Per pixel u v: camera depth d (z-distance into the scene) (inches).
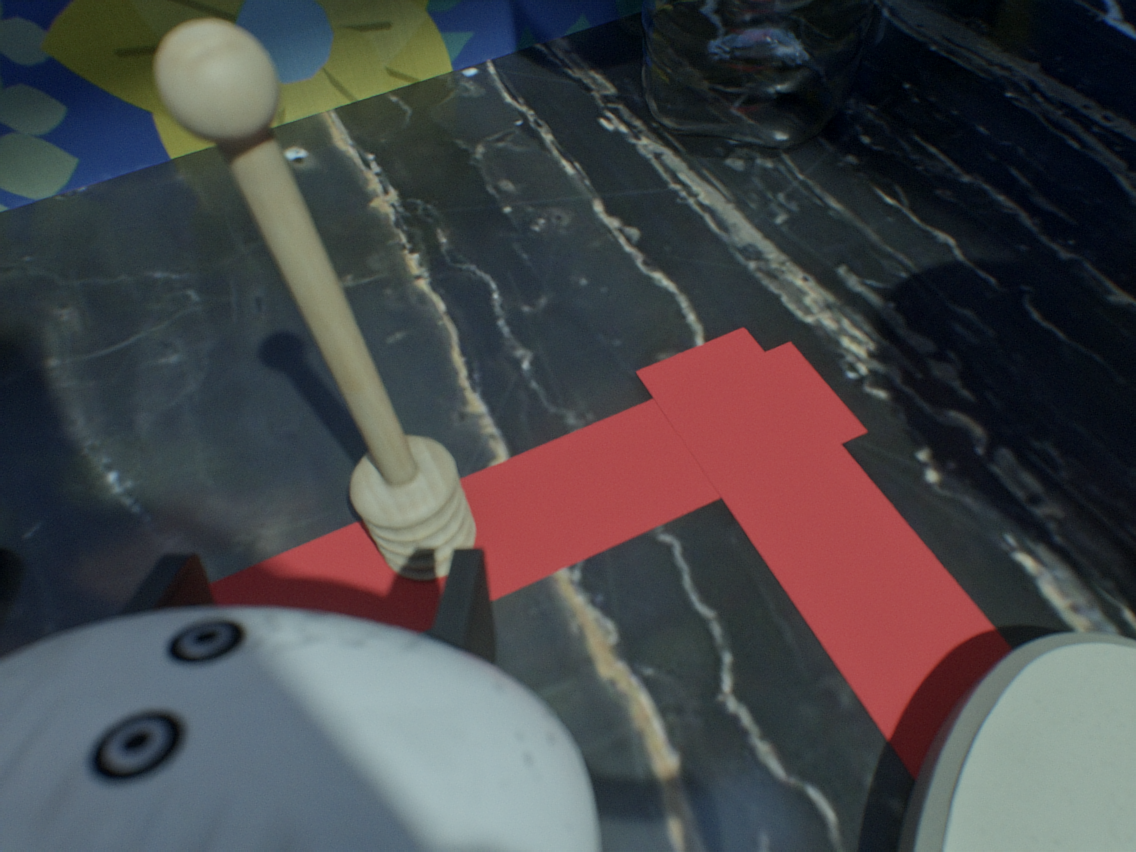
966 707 5.30
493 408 7.56
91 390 8.05
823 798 5.44
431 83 10.82
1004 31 10.53
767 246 8.55
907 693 5.78
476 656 3.93
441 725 2.77
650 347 7.86
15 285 9.04
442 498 5.84
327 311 4.40
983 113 9.58
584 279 8.47
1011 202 8.67
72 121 9.44
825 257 8.40
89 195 9.91
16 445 7.71
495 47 10.97
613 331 8.01
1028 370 7.37
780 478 6.88
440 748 2.69
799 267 8.34
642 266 8.52
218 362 8.15
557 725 3.26
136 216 9.61
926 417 7.15
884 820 5.34
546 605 6.38
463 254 8.82
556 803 2.87
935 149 9.27
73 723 2.56
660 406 7.42
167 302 8.71
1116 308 7.72
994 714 5.16
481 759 2.75
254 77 3.32
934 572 6.29
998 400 7.20
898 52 10.44
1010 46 10.33
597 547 6.63
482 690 3.03
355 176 9.76
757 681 5.92
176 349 8.30
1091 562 6.27
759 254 8.49
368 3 9.86
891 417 7.18
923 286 8.06
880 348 7.64
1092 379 7.26
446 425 7.48
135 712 2.57
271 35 9.66
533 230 8.97
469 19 10.54
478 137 10.05
